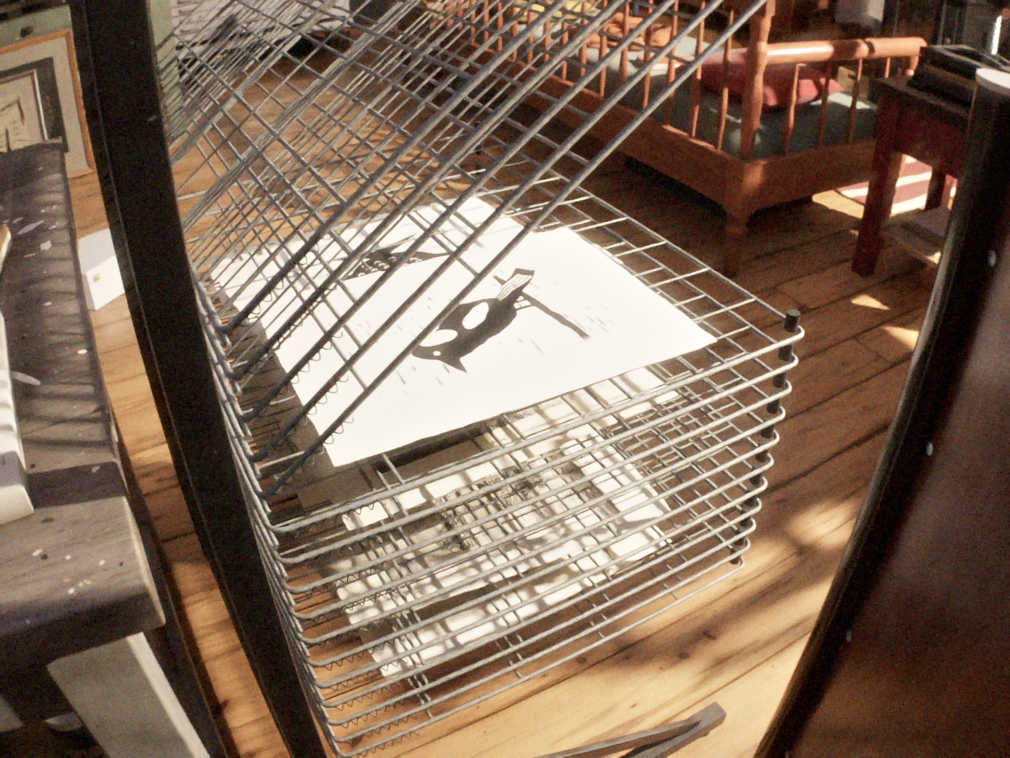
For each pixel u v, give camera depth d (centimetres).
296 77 417.4
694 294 225.1
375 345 77.8
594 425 79.1
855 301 222.5
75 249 74.8
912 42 223.7
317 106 78.1
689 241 252.1
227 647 129.4
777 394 82.4
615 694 122.8
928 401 48.0
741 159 213.0
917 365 47.9
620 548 96.9
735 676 124.4
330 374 73.9
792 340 78.6
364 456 64.8
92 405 53.7
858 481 161.8
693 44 294.6
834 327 211.1
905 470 51.1
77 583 40.4
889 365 196.3
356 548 88.1
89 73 94.9
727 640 130.7
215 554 50.9
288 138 335.0
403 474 78.0
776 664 125.8
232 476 48.5
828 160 228.0
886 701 51.8
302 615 63.9
